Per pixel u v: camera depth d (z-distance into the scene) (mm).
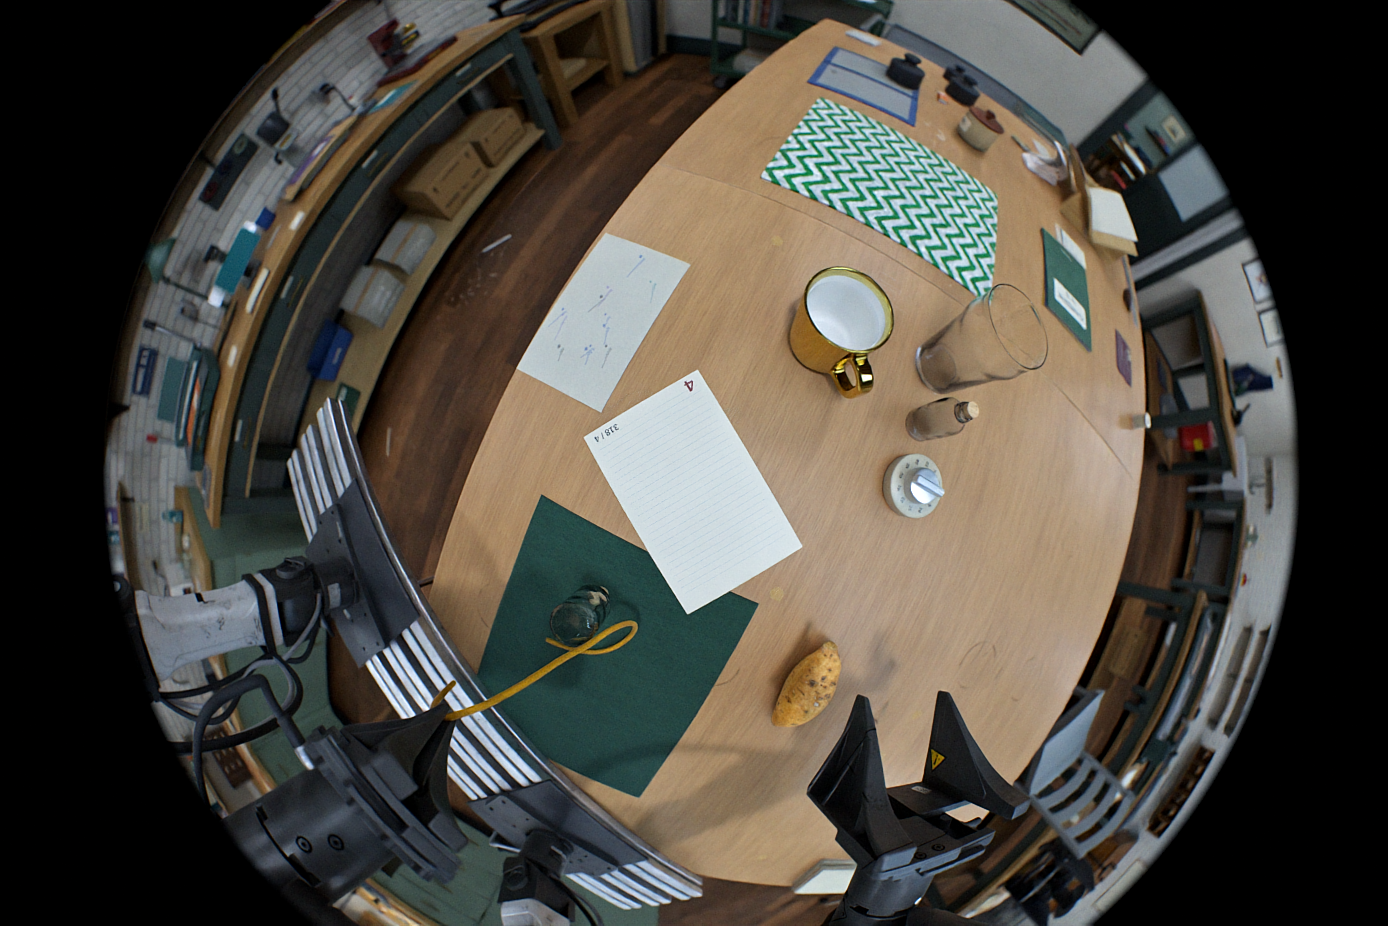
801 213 386
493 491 373
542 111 1056
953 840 95
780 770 360
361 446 1279
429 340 1295
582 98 1353
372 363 1131
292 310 595
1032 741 356
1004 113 408
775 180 383
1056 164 346
